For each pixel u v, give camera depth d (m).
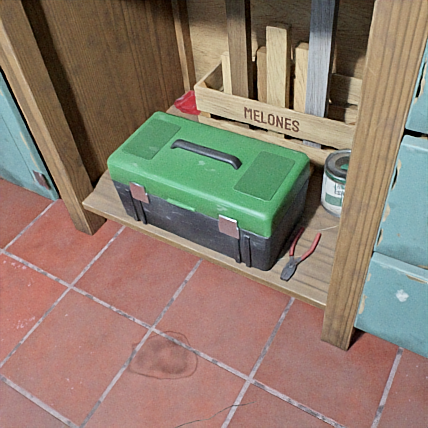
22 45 0.894
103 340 1.061
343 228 0.741
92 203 1.186
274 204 0.885
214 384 0.971
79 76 1.073
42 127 1.014
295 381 0.960
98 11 1.059
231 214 0.909
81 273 1.195
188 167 0.975
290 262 0.999
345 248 0.771
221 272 1.158
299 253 1.024
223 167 0.965
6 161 1.178
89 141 1.172
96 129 1.180
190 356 1.017
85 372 1.013
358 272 0.795
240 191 0.911
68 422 0.946
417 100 0.512
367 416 0.902
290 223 1.010
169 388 0.973
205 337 1.044
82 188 1.175
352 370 0.965
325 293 0.951
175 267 1.181
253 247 0.949
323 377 0.960
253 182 0.925
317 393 0.940
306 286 0.966
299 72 1.128
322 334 0.997
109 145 1.244
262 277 0.991
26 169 1.149
